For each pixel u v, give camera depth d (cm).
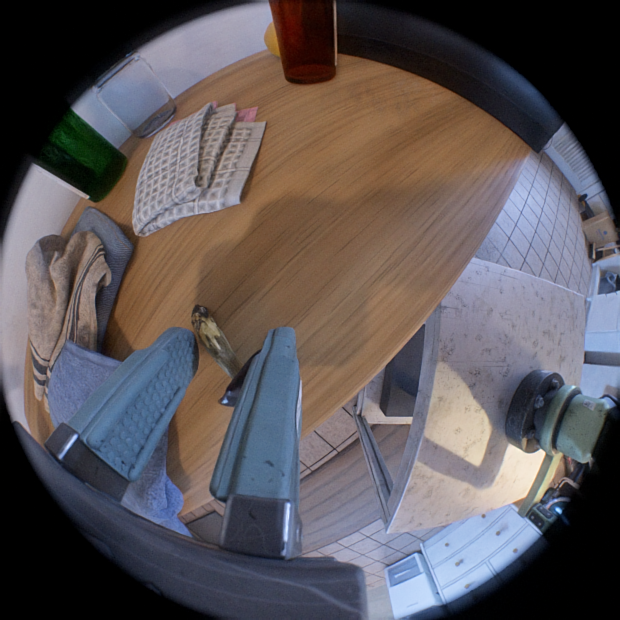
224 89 14.1
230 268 11.4
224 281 11.4
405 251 10.6
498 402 24.4
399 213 10.8
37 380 8.5
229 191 10.8
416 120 11.5
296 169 11.7
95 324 10.1
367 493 89.1
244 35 11.5
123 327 11.9
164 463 9.0
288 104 12.6
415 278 10.5
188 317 11.4
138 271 12.2
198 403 10.9
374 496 88.1
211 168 10.4
